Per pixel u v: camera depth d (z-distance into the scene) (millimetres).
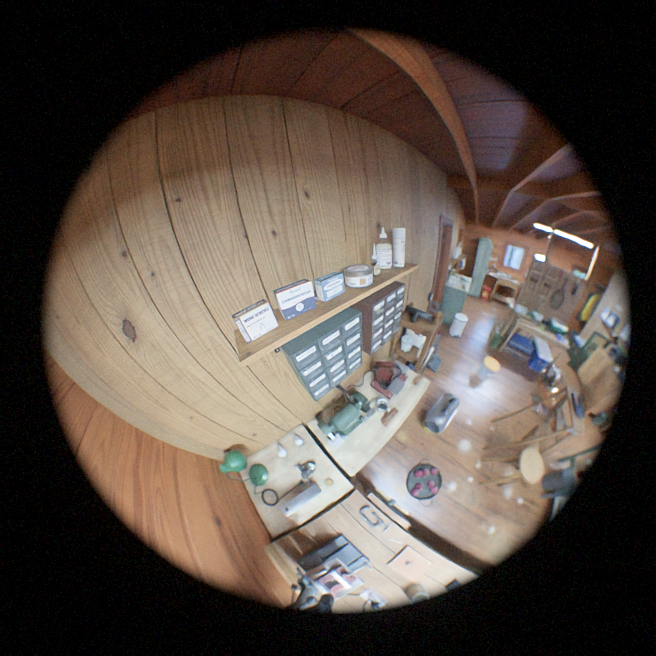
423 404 1508
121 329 141
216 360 380
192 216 202
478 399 1283
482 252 2620
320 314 396
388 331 855
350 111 231
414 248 961
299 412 799
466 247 3165
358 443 754
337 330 536
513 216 1226
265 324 350
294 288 366
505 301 2570
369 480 926
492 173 558
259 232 336
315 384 561
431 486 683
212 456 449
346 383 1040
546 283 894
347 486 500
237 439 539
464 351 1994
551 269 753
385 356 1343
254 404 547
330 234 486
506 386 1218
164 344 248
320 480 540
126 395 151
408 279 1068
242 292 374
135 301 164
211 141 123
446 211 1281
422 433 1217
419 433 1228
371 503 384
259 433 635
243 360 283
